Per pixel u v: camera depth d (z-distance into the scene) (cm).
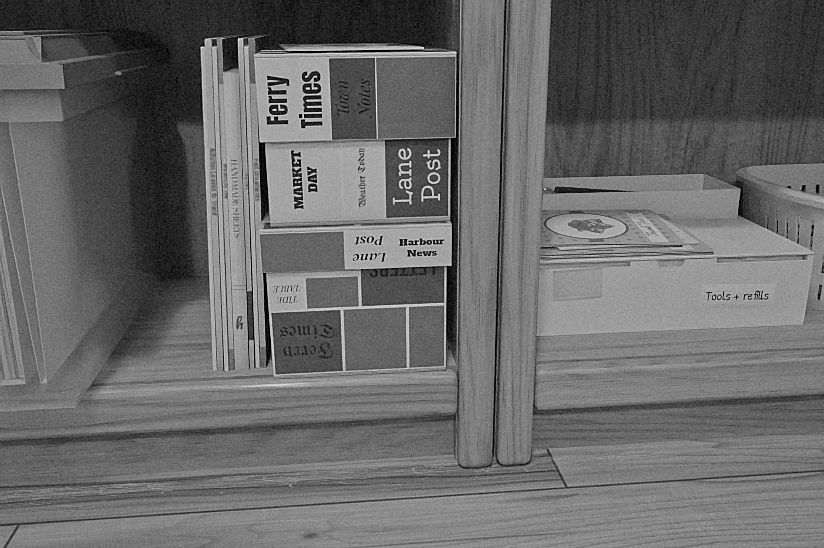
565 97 91.3
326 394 66.3
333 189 62.3
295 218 62.7
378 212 63.2
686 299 75.1
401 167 62.3
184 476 69.3
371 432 70.9
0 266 57.0
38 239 59.5
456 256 66.0
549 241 74.3
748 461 70.9
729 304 75.6
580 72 90.6
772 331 75.5
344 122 60.4
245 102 61.5
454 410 68.1
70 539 61.0
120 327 71.4
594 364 68.7
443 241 63.7
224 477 68.9
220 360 67.7
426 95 60.4
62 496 66.6
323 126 60.3
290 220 62.7
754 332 75.3
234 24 85.2
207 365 69.2
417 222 63.8
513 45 58.8
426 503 65.1
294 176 61.6
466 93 59.5
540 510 64.1
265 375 67.2
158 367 68.8
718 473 69.1
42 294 60.2
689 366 69.1
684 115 93.4
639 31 89.8
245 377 67.1
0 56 52.2
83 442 68.3
